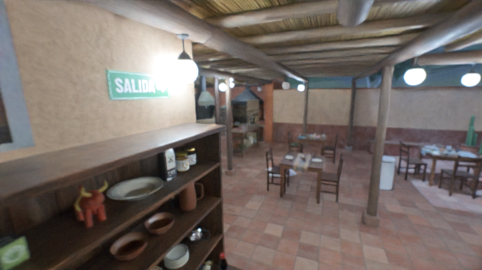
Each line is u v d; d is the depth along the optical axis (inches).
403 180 198.34
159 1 38.74
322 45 96.35
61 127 31.36
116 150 30.33
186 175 45.85
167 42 50.35
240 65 163.38
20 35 26.68
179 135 40.70
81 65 33.37
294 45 101.53
